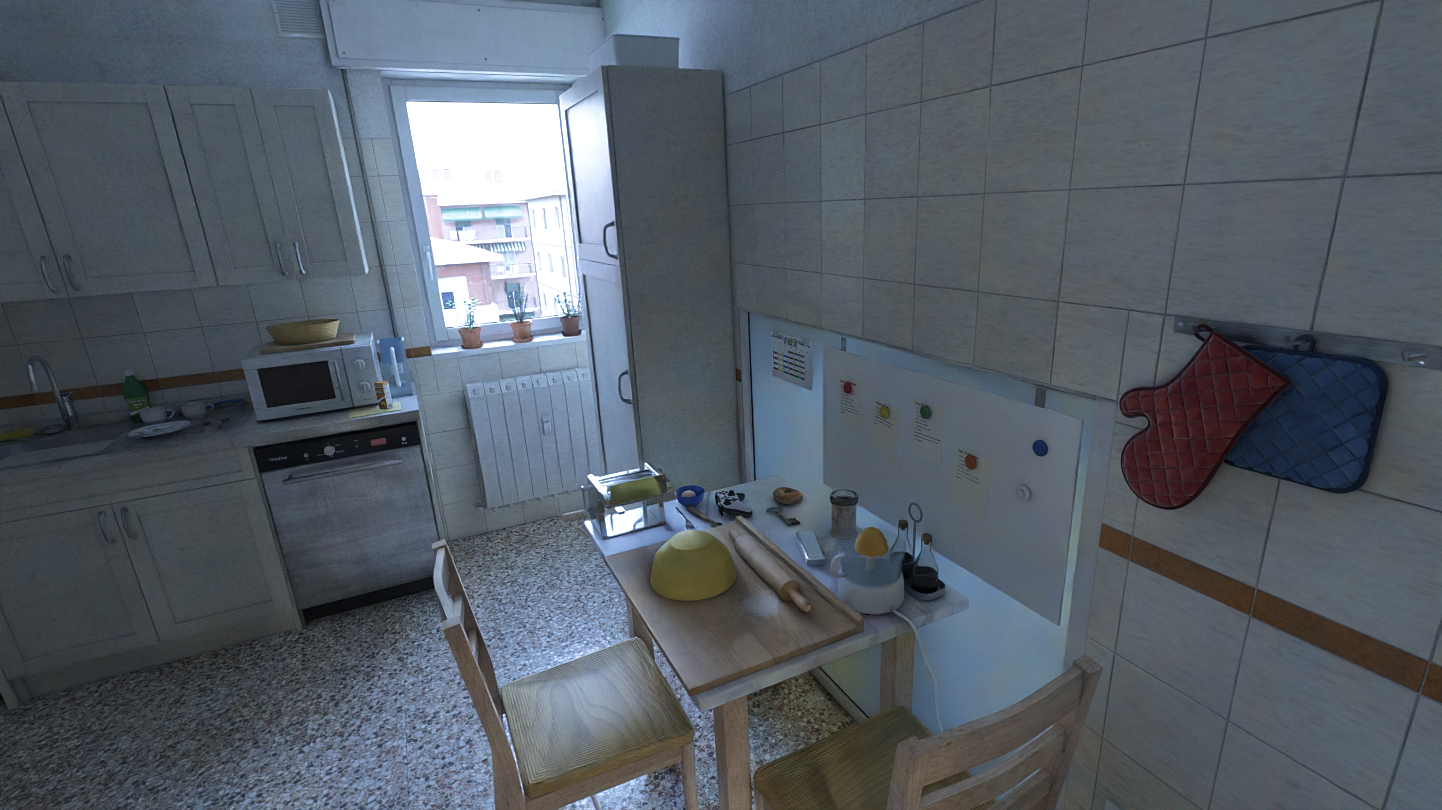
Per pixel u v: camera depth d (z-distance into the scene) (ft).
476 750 7.169
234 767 7.096
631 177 7.272
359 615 9.732
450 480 11.585
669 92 7.227
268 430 8.621
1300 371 3.013
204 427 8.837
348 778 6.886
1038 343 4.306
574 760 5.040
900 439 5.717
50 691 8.382
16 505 7.685
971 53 4.384
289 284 9.853
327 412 9.315
